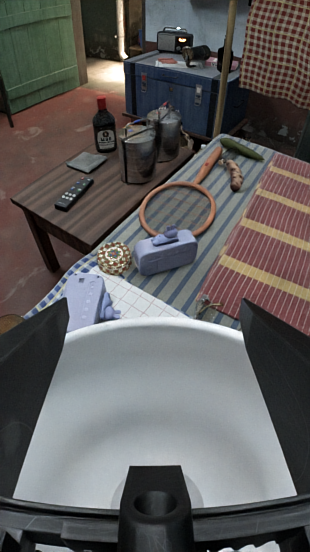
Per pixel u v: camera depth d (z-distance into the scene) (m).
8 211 1.548
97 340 0.225
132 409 0.261
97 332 0.215
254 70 0.932
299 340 0.086
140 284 0.646
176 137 1.092
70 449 0.237
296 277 0.660
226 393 0.245
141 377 0.253
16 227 1.465
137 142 0.922
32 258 1.330
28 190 1.012
